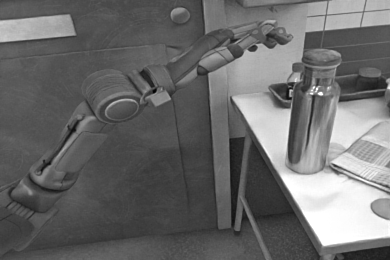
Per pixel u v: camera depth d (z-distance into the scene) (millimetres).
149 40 932
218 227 1458
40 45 906
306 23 990
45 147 1105
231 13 947
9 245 514
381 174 699
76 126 550
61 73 955
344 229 600
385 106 946
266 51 1030
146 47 937
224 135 1149
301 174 729
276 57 1046
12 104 996
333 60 572
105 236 1427
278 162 768
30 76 950
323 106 616
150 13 888
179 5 884
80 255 1398
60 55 923
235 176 1346
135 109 537
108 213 1333
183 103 1069
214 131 1133
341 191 679
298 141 681
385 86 1004
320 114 627
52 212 647
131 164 1192
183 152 1193
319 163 709
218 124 1117
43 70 944
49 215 637
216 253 1365
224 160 1219
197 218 1425
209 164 1243
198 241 1420
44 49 914
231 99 1050
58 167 591
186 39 942
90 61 943
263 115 945
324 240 583
